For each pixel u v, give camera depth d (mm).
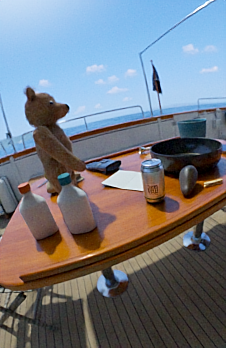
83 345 495
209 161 485
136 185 555
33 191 727
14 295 803
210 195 391
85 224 359
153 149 727
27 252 325
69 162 384
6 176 2053
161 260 961
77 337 541
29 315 662
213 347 349
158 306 656
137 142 2579
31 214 340
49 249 329
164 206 404
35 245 348
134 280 861
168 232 314
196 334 443
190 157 487
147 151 973
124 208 440
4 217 1994
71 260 265
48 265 258
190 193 429
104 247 286
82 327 599
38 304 651
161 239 309
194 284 717
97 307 718
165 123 2645
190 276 777
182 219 317
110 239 332
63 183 325
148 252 1059
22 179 2150
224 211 1216
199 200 386
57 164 428
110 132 2385
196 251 940
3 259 304
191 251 955
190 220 329
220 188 407
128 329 563
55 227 386
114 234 346
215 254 859
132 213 409
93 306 727
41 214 354
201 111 2831
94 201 515
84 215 351
